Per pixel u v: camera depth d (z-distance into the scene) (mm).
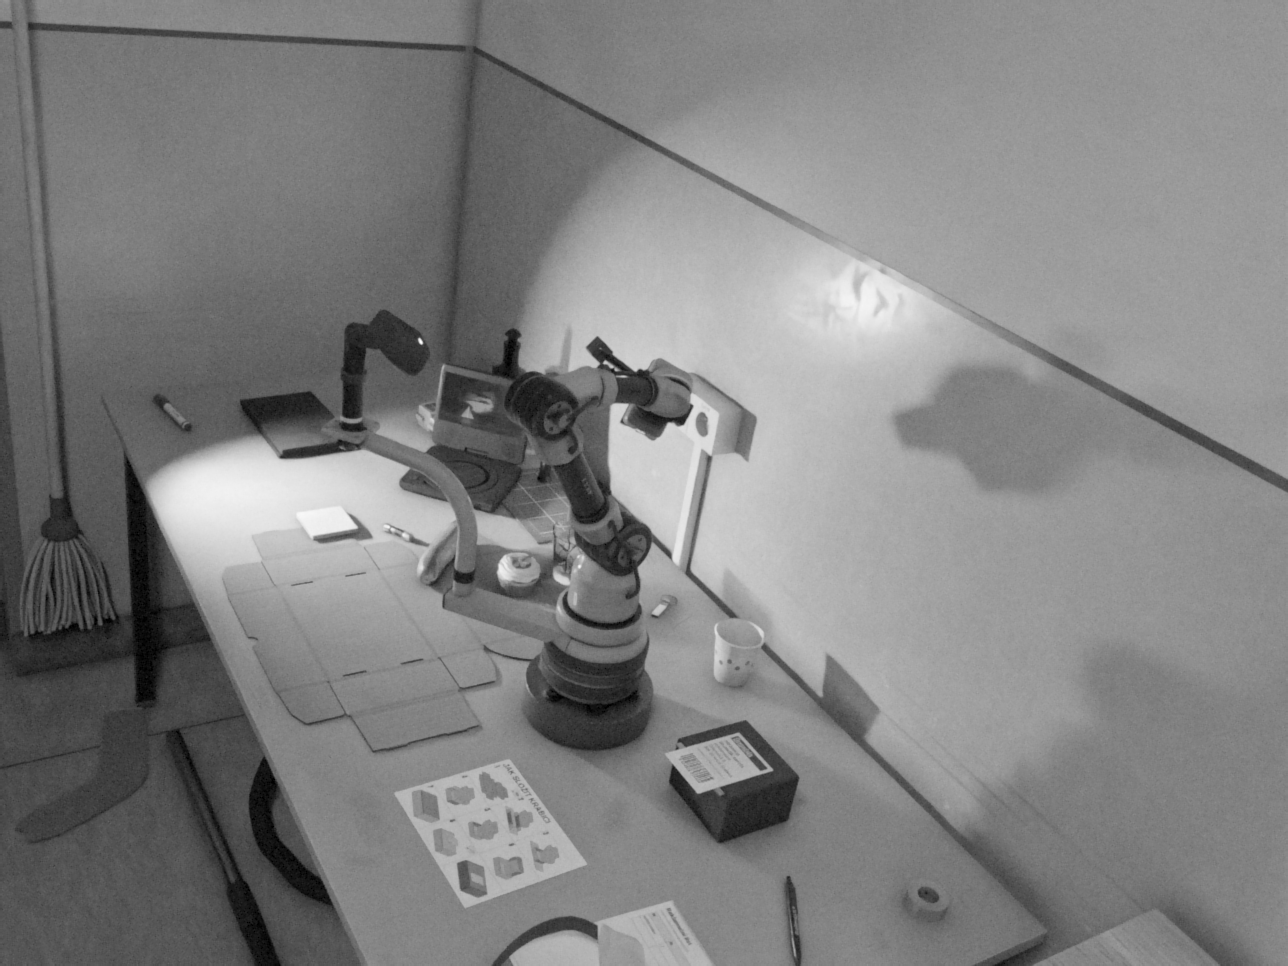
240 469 2174
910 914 1486
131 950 2133
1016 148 1413
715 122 1889
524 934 1347
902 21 1537
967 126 1470
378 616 1850
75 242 2347
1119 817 1410
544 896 1428
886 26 1561
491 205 2581
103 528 2651
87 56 2208
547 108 2327
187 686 2748
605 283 2228
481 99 2558
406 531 2075
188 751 2531
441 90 2566
